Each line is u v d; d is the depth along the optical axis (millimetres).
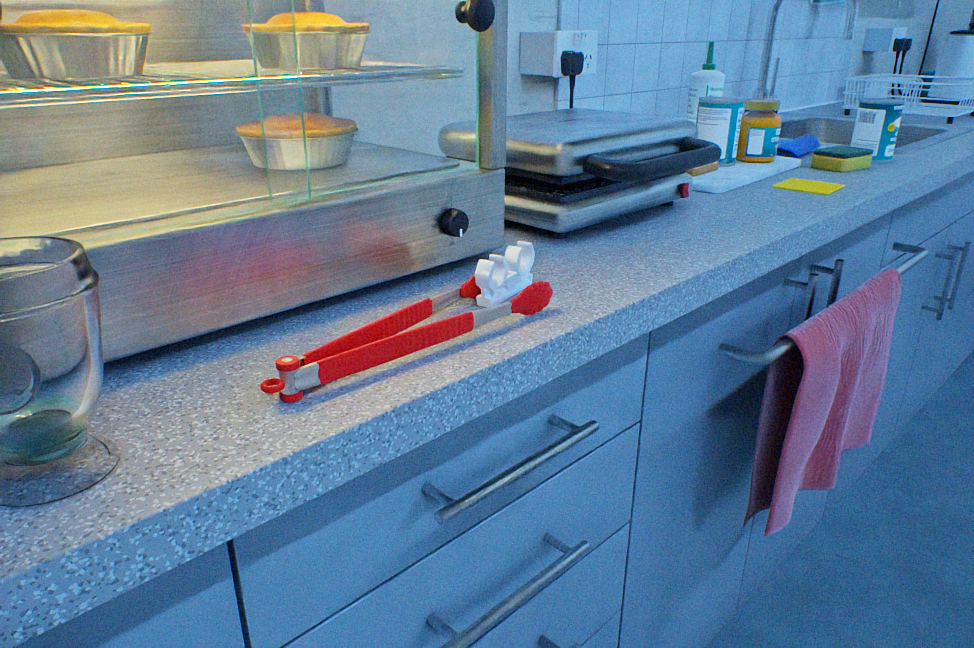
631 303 670
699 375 914
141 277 520
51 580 353
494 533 686
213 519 409
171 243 529
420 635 648
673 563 1032
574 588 836
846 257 1192
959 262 1834
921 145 1513
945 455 2074
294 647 540
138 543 380
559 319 633
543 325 620
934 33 2918
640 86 1580
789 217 966
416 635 644
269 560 499
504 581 723
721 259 794
